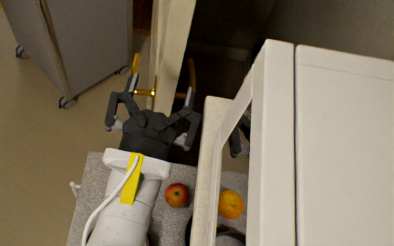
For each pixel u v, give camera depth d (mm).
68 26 1551
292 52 385
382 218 326
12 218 1800
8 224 1786
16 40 2043
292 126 351
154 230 993
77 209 984
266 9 1987
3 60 2116
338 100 368
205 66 2315
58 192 1880
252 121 385
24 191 1857
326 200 324
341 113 362
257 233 312
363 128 359
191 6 642
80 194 1000
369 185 336
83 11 1545
